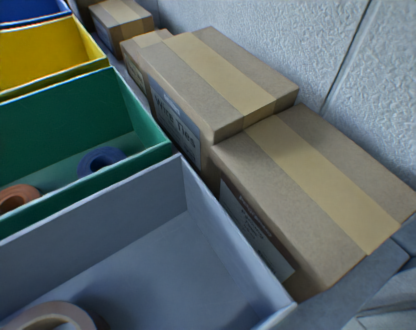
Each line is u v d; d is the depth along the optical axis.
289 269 0.240
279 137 0.284
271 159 0.266
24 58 0.429
